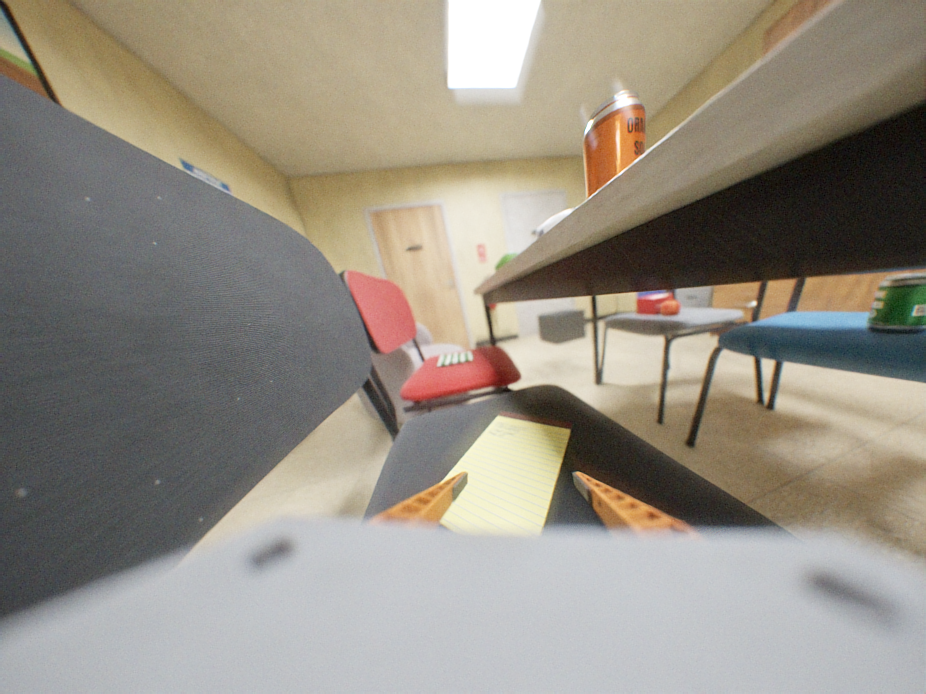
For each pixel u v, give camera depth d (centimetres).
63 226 9.4
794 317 57.7
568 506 19.2
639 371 135.3
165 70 113.5
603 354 124.2
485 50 132.9
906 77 5.2
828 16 5.8
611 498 9.5
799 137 7.3
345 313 32.9
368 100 154.3
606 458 23.5
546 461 24.1
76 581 6.9
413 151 213.9
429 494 10.8
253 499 82.9
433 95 160.1
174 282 13.1
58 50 80.1
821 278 112.2
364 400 111.0
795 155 8.7
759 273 10.9
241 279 18.1
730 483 56.4
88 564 7.2
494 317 297.9
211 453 12.2
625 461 22.7
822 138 7.7
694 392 101.3
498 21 119.3
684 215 13.6
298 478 91.4
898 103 6.2
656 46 150.8
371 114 165.6
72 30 84.7
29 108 9.6
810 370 99.8
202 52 109.9
